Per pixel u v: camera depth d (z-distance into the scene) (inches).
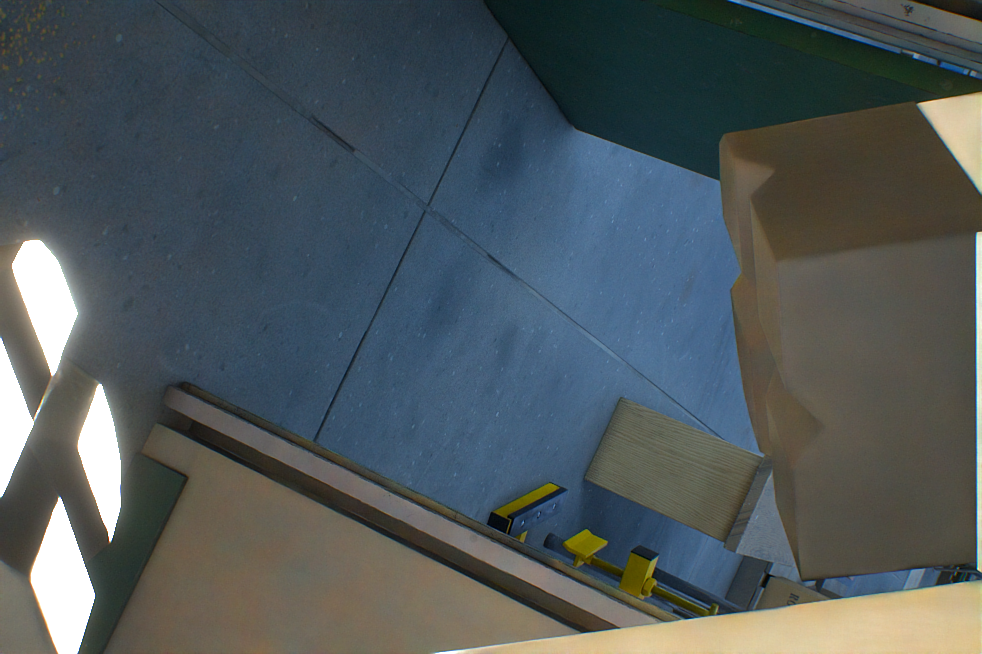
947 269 2.61
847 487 2.83
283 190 91.71
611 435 162.98
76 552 3.16
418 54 99.33
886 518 2.87
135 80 76.33
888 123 3.00
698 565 226.53
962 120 2.95
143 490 88.06
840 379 2.72
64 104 72.59
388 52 96.04
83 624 3.14
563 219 131.03
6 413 2.90
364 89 95.26
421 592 82.10
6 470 2.86
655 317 163.40
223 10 80.24
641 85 105.61
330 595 83.66
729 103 100.72
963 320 2.66
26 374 3.12
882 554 2.91
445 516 83.30
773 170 2.90
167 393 88.95
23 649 2.97
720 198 167.18
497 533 82.41
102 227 78.47
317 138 92.76
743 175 2.98
